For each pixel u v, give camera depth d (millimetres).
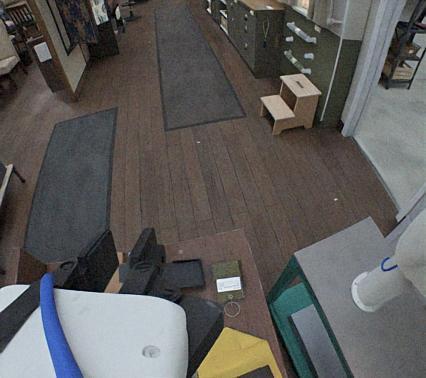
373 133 2176
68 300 87
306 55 1970
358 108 1889
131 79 2971
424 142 2090
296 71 2358
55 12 2191
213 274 588
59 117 2617
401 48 2175
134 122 2420
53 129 2483
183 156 2097
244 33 2670
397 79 2592
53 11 2142
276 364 453
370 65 1546
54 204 1860
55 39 2221
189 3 5280
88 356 60
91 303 87
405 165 1917
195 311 103
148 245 151
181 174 1981
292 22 2104
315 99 1975
